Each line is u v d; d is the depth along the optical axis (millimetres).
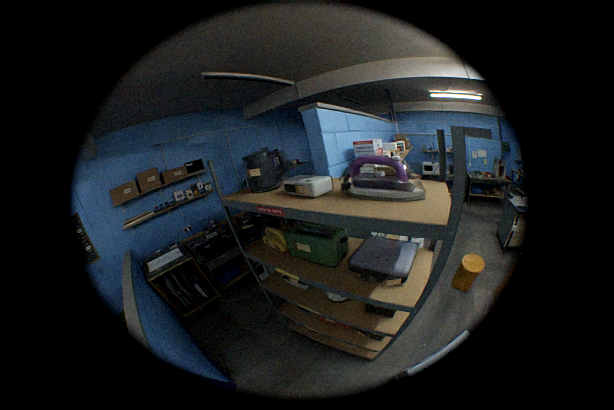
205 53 721
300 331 1306
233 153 2762
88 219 999
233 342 1244
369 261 624
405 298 470
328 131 855
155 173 1640
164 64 618
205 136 2331
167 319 1045
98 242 1105
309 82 1827
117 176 1367
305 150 4170
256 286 2212
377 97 3089
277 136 3457
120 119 1026
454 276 1390
